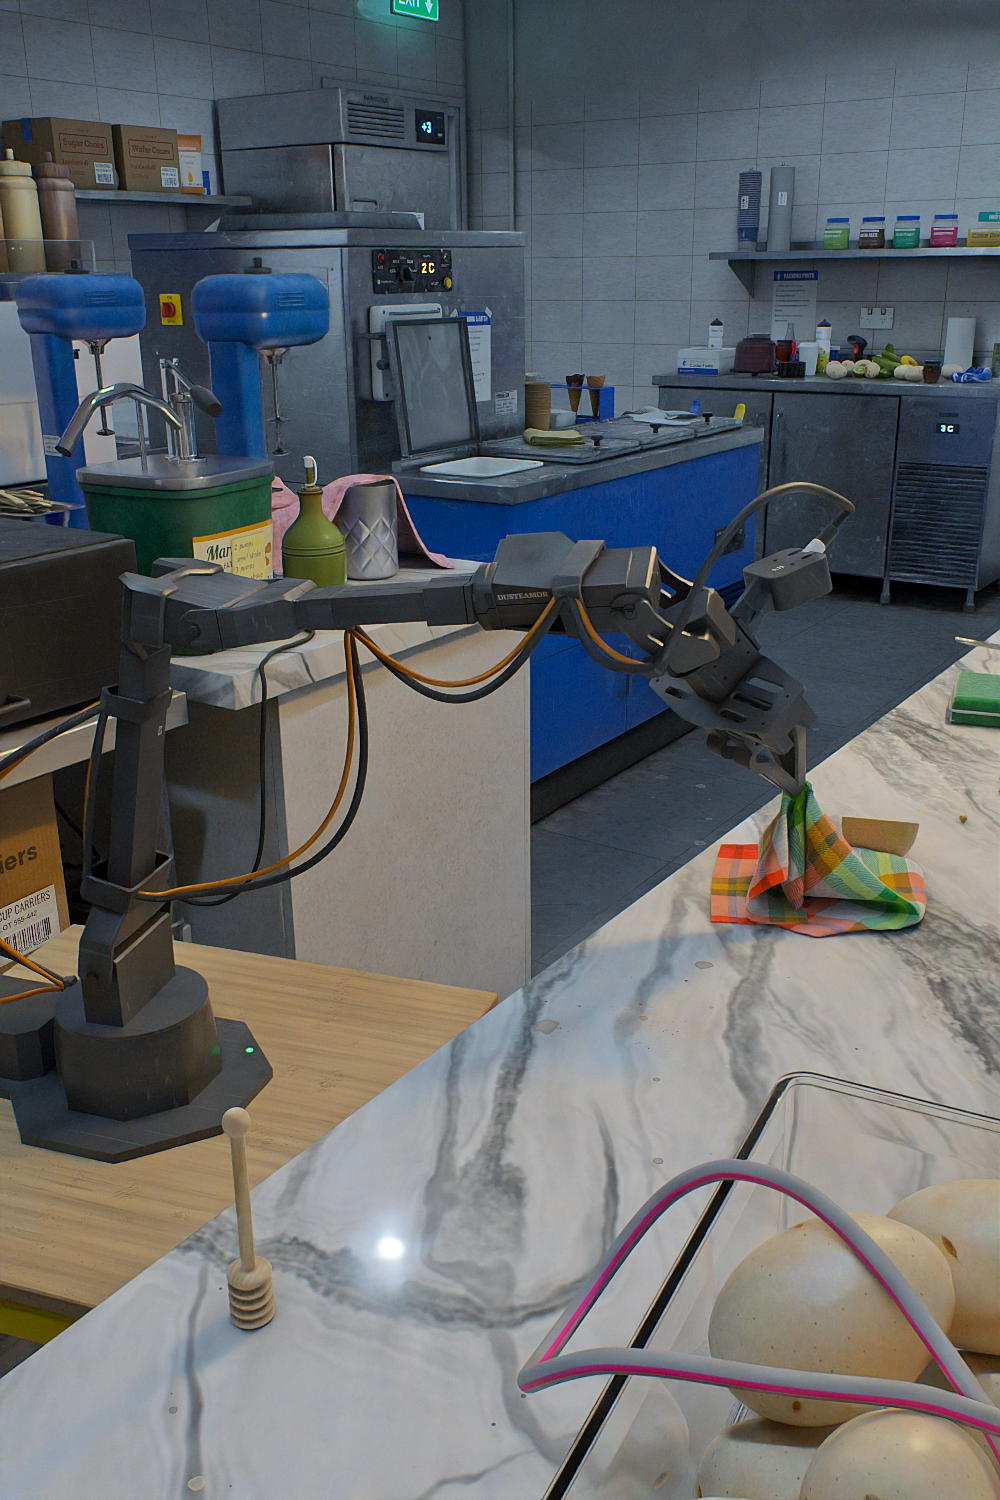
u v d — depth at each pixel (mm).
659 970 932
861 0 5688
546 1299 638
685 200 6354
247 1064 1164
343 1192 712
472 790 2126
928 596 5889
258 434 1829
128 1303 639
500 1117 773
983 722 1407
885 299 5971
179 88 5399
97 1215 995
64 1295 919
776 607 935
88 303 2018
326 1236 680
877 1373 459
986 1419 400
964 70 5545
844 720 4314
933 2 5539
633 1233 512
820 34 5815
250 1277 616
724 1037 851
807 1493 398
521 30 6576
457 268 3539
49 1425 573
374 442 3395
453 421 3458
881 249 5619
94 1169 1046
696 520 3901
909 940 969
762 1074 811
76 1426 572
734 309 6369
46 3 4863
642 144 6395
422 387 3348
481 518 3178
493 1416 574
